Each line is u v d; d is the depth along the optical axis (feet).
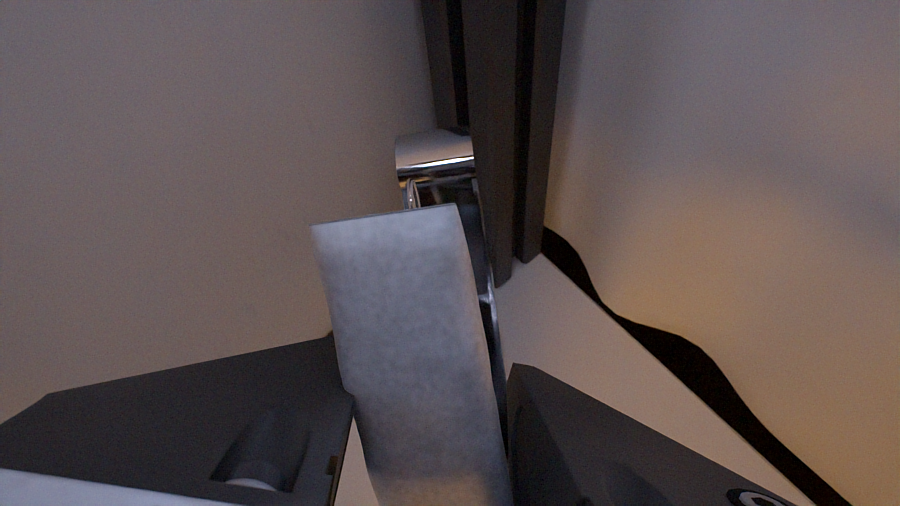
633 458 0.282
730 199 0.648
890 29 0.440
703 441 0.858
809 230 0.617
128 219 0.568
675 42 0.548
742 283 0.750
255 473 0.203
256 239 0.714
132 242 0.587
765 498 0.263
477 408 0.290
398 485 0.306
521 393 0.361
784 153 0.571
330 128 0.695
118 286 0.609
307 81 0.629
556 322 0.952
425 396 0.285
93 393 0.239
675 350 4.036
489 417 0.296
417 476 0.302
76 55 0.451
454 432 0.293
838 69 0.483
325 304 0.912
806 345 0.700
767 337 0.763
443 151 0.490
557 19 0.607
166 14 0.483
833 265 0.610
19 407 0.661
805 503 0.815
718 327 0.849
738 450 0.850
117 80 0.484
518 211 0.889
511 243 0.899
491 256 0.895
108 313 0.625
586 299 0.967
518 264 1.002
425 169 0.490
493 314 0.514
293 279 0.814
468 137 0.491
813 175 0.572
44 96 0.452
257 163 0.646
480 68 0.598
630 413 0.882
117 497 0.172
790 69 0.499
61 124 0.473
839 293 0.618
